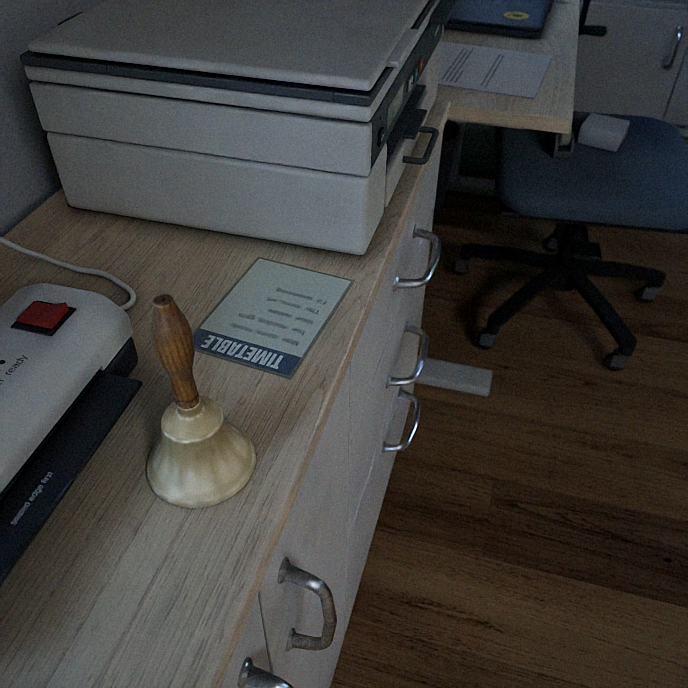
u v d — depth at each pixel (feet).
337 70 1.951
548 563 4.129
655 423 4.983
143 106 2.154
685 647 3.751
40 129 2.820
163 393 1.848
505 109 3.445
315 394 1.848
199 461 1.542
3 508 1.417
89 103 2.203
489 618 3.868
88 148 2.325
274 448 1.707
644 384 5.286
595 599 3.958
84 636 1.347
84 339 1.671
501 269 6.421
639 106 8.302
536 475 4.623
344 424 2.275
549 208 4.550
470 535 4.271
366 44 2.119
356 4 2.438
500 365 5.434
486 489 4.534
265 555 1.493
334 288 2.199
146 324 2.064
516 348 5.588
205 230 2.460
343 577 3.015
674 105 8.184
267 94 2.017
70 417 1.607
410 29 2.262
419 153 2.929
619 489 4.541
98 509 1.569
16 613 1.381
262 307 2.123
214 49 2.076
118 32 2.189
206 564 1.466
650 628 3.830
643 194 4.488
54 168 2.954
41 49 2.121
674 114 8.251
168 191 2.351
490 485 4.559
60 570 1.453
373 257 2.339
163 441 1.554
